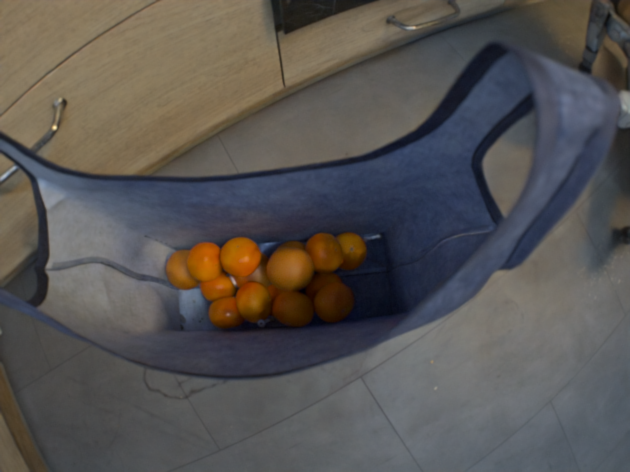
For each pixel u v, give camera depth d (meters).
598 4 0.558
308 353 0.331
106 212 0.401
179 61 0.422
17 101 0.295
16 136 0.332
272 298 0.595
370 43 0.616
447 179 0.335
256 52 0.491
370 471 0.570
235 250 0.549
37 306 0.261
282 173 0.306
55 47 0.277
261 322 0.549
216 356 0.341
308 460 0.578
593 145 0.127
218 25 0.403
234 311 0.565
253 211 0.448
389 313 0.642
